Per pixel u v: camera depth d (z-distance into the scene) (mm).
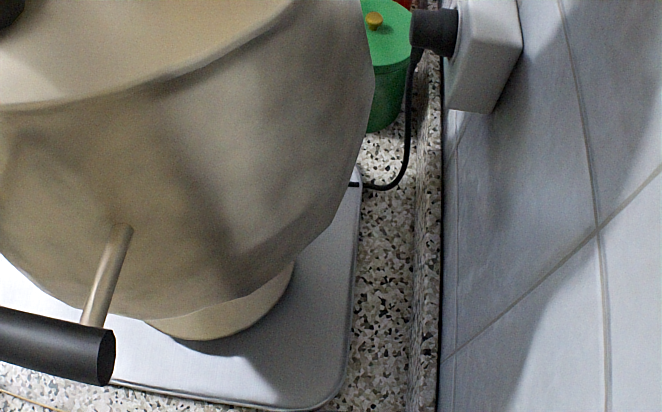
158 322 537
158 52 171
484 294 404
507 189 379
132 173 210
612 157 230
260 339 575
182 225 242
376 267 620
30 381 536
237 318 543
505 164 389
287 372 561
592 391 219
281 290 562
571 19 283
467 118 515
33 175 204
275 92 224
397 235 638
